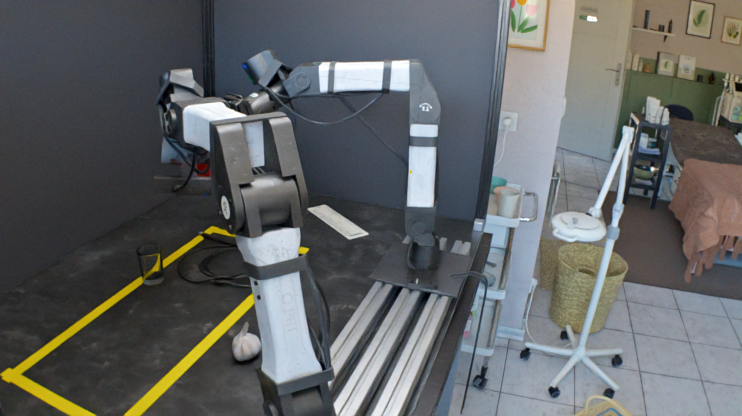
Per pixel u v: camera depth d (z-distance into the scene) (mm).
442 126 1518
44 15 1077
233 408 844
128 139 1441
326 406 638
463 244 1370
